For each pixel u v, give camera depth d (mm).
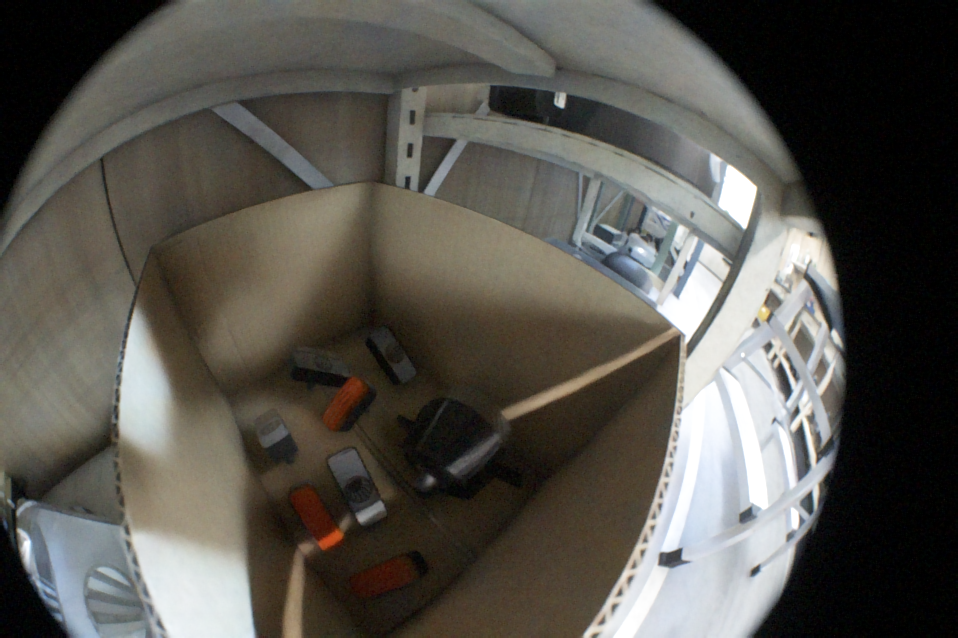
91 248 130
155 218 181
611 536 60
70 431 175
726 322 99
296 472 274
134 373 79
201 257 209
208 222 194
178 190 183
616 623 209
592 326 176
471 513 258
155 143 123
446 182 419
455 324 299
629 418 136
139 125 84
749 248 61
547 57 82
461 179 433
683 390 82
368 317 441
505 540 191
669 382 98
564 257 170
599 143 144
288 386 354
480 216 208
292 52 102
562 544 90
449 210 229
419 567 177
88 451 214
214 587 55
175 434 101
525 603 68
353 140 279
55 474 142
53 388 134
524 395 264
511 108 211
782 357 714
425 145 343
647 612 202
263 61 104
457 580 191
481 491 275
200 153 173
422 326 348
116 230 151
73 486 161
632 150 141
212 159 188
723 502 306
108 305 183
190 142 155
